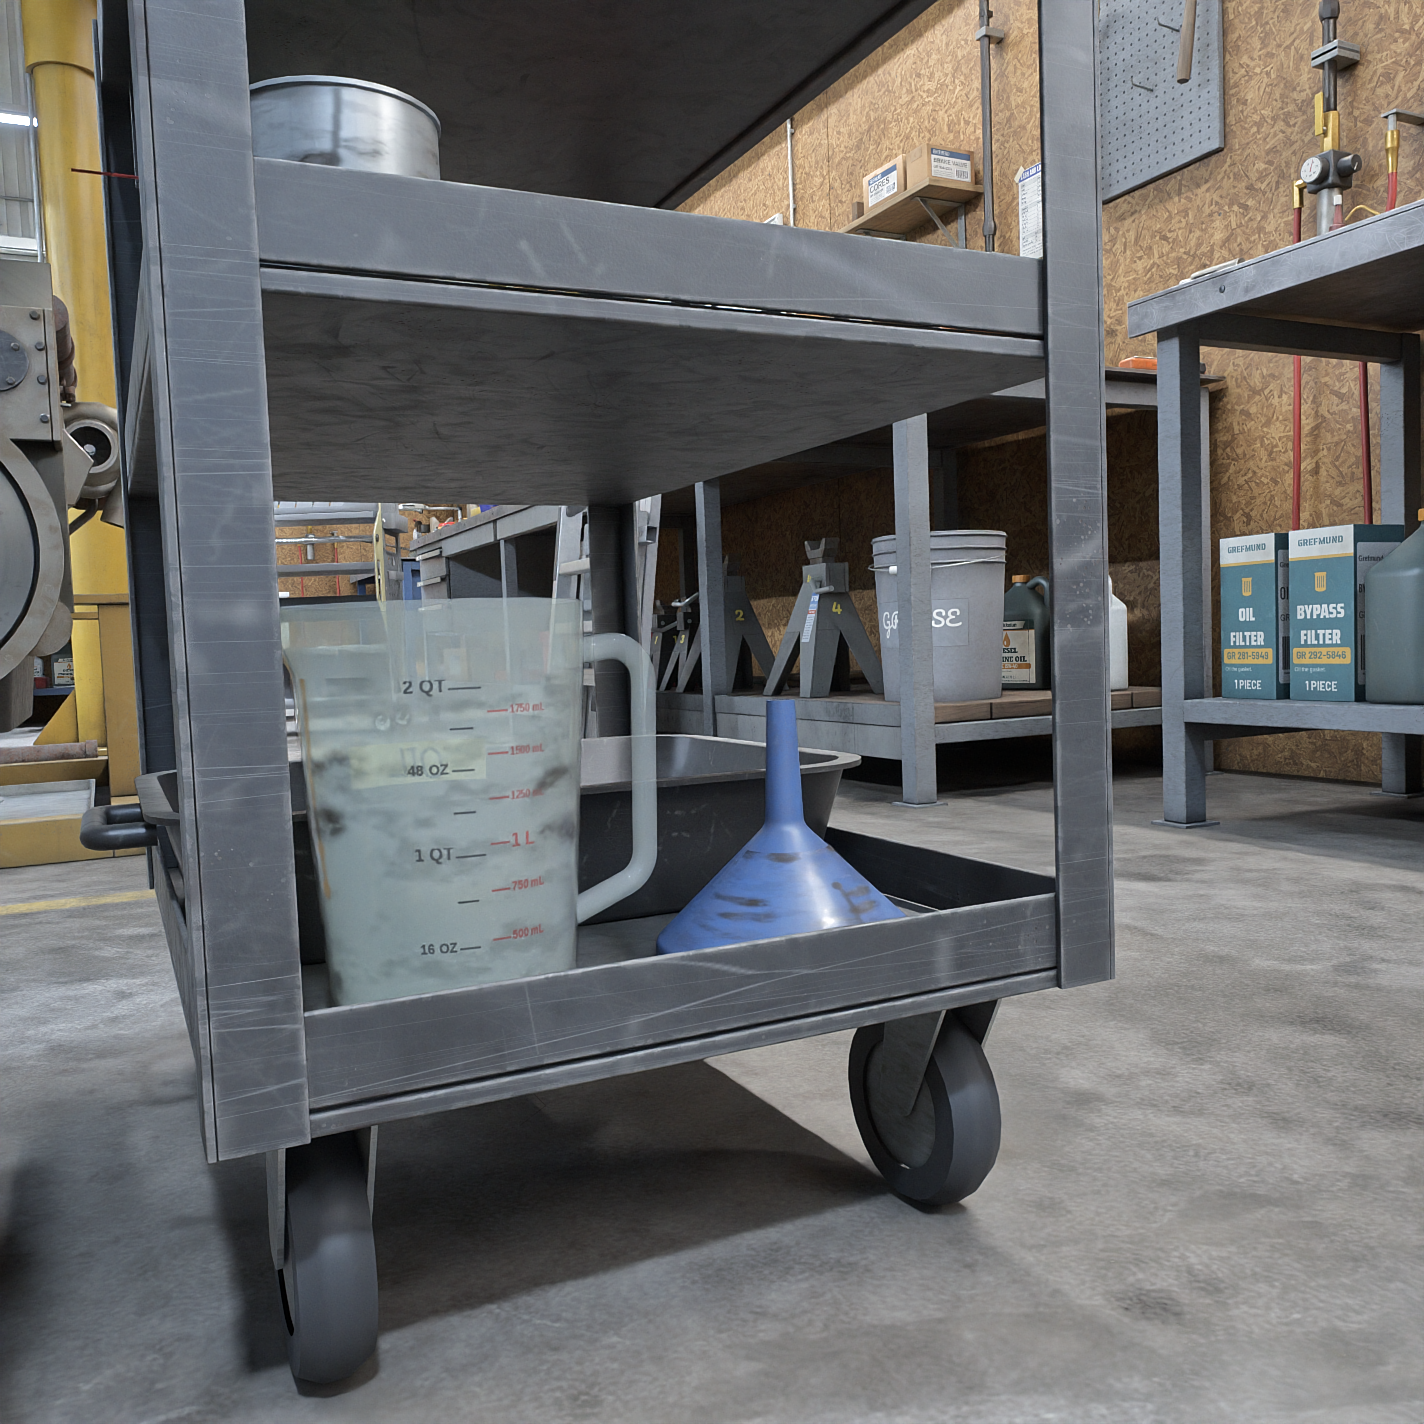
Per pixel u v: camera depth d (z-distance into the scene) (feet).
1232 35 8.905
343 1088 1.654
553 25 2.590
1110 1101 2.982
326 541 17.357
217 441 1.542
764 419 2.619
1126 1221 2.378
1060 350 2.130
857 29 2.656
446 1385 1.930
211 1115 1.569
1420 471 7.731
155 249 1.503
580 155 3.281
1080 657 2.176
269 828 1.587
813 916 2.118
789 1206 2.494
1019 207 11.000
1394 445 7.710
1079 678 2.177
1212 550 9.341
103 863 7.101
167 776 3.196
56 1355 2.055
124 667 8.198
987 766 10.429
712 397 2.361
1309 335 7.265
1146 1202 2.453
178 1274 2.311
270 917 1.592
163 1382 1.974
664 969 1.856
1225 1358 1.924
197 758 1.546
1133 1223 2.369
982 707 8.552
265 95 1.686
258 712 1.576
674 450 2.996
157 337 1.508
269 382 2.089
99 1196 2.663
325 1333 1.811
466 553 18.673
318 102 1.678
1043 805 8.008
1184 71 8.965
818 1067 3.293
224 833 1.563
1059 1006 3.745
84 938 5.176
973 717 8.521
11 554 7.236
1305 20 8.376
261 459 1.566
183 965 2.117
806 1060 3.351
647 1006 1.846
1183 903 5.058
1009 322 2.096
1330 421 8.390
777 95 2.964
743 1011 1.919
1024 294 2.108
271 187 1.571
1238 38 8.861
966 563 8.644
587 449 2.931
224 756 1.560
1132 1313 2.060
